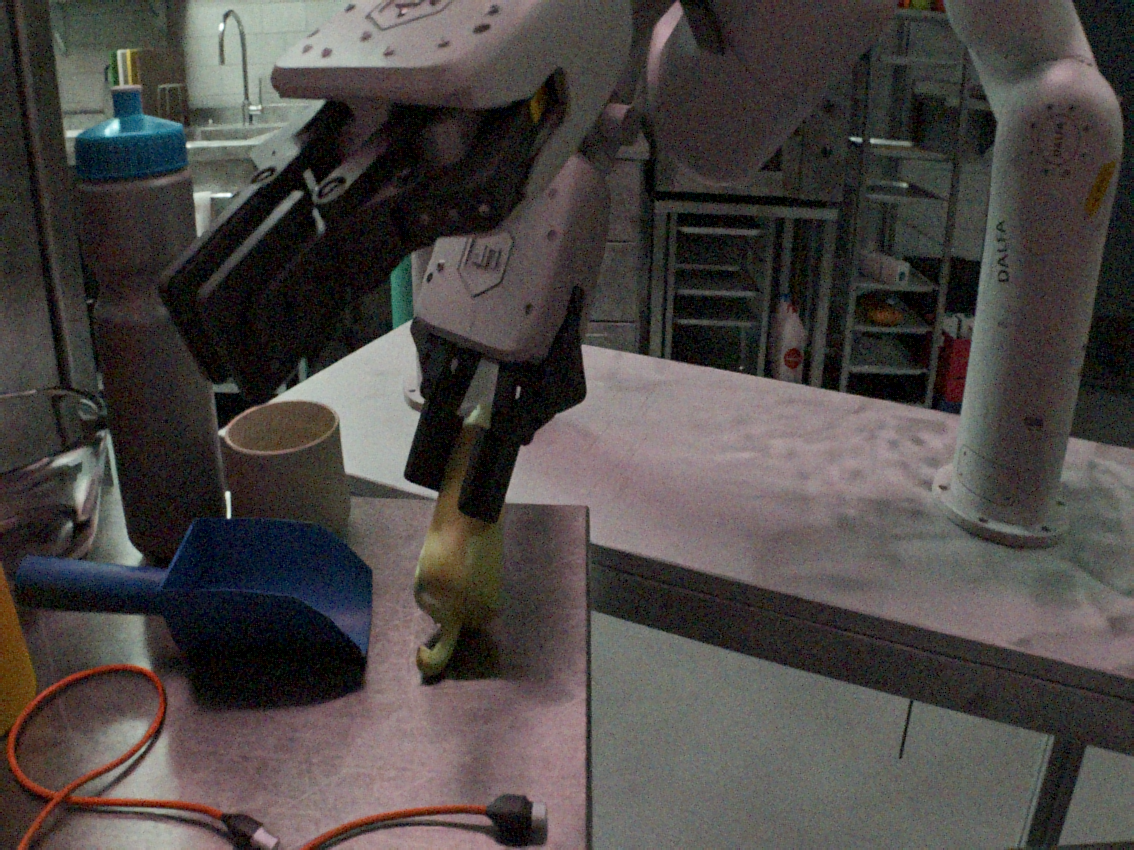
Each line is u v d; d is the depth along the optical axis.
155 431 0.481
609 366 0.968
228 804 0.358
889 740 1.746
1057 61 0.567
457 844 0.348
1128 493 0.717
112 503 0.588
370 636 0.471
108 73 3.211
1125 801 1.567
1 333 0.659
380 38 0.239
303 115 0.282
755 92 0.359
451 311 0.458
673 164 2.653
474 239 0.460
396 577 0.523
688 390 0.910
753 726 1.791
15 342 0.678
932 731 1.766
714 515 0.676
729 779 1.657
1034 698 0.530
